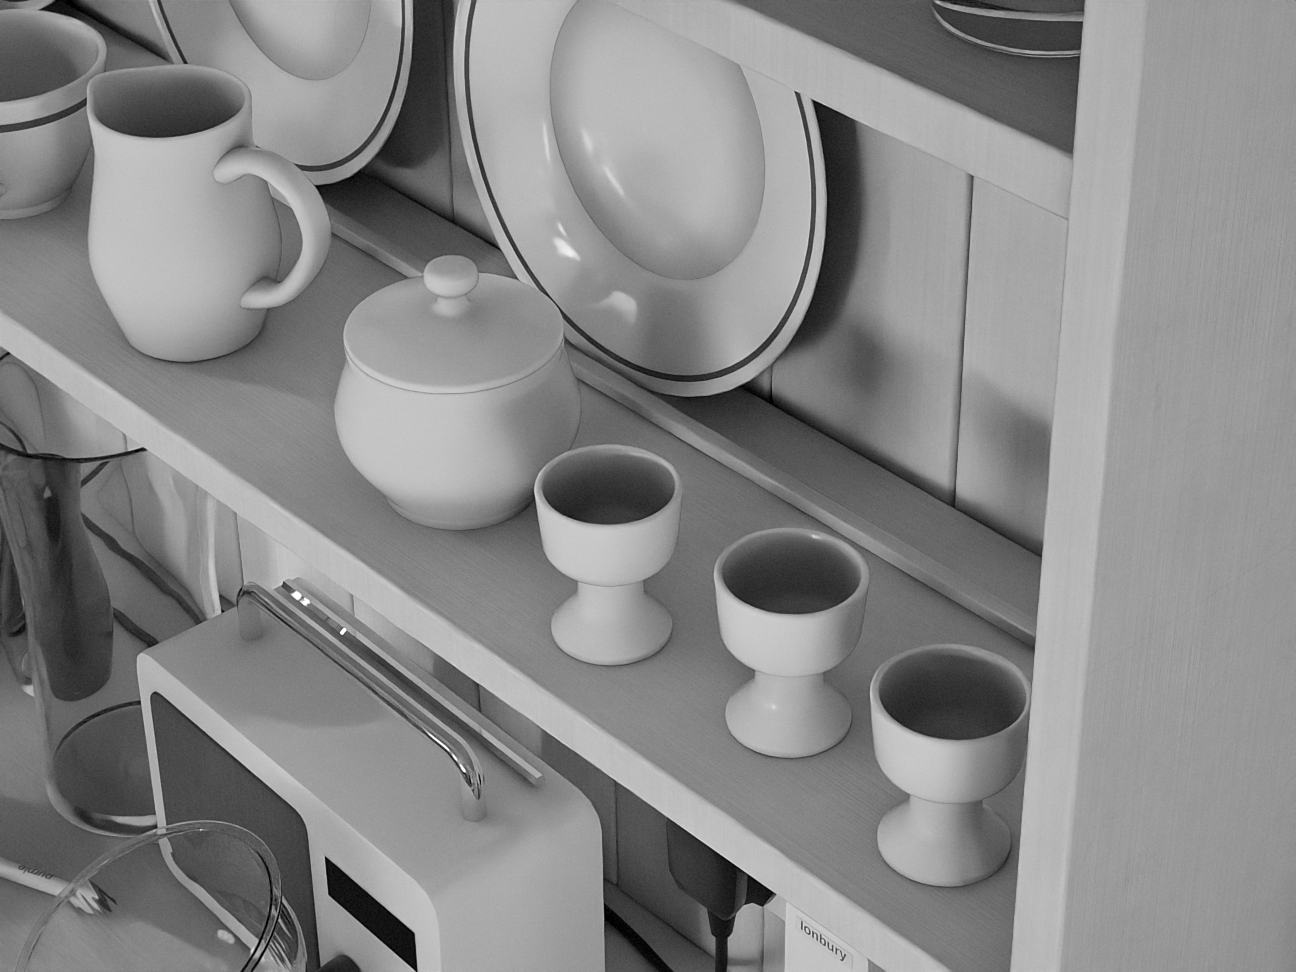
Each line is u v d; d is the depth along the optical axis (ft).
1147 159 2.371
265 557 5.045
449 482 3.510
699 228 3.731
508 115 3.896
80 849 4.701
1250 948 3.106
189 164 3.751
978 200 3.407
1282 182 2.524
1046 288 3.381
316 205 3.738
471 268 3.511
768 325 3.641
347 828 4.076
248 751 4.231
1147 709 2.744
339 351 3.942
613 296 3.863
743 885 3.987
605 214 3.853
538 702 3.379
